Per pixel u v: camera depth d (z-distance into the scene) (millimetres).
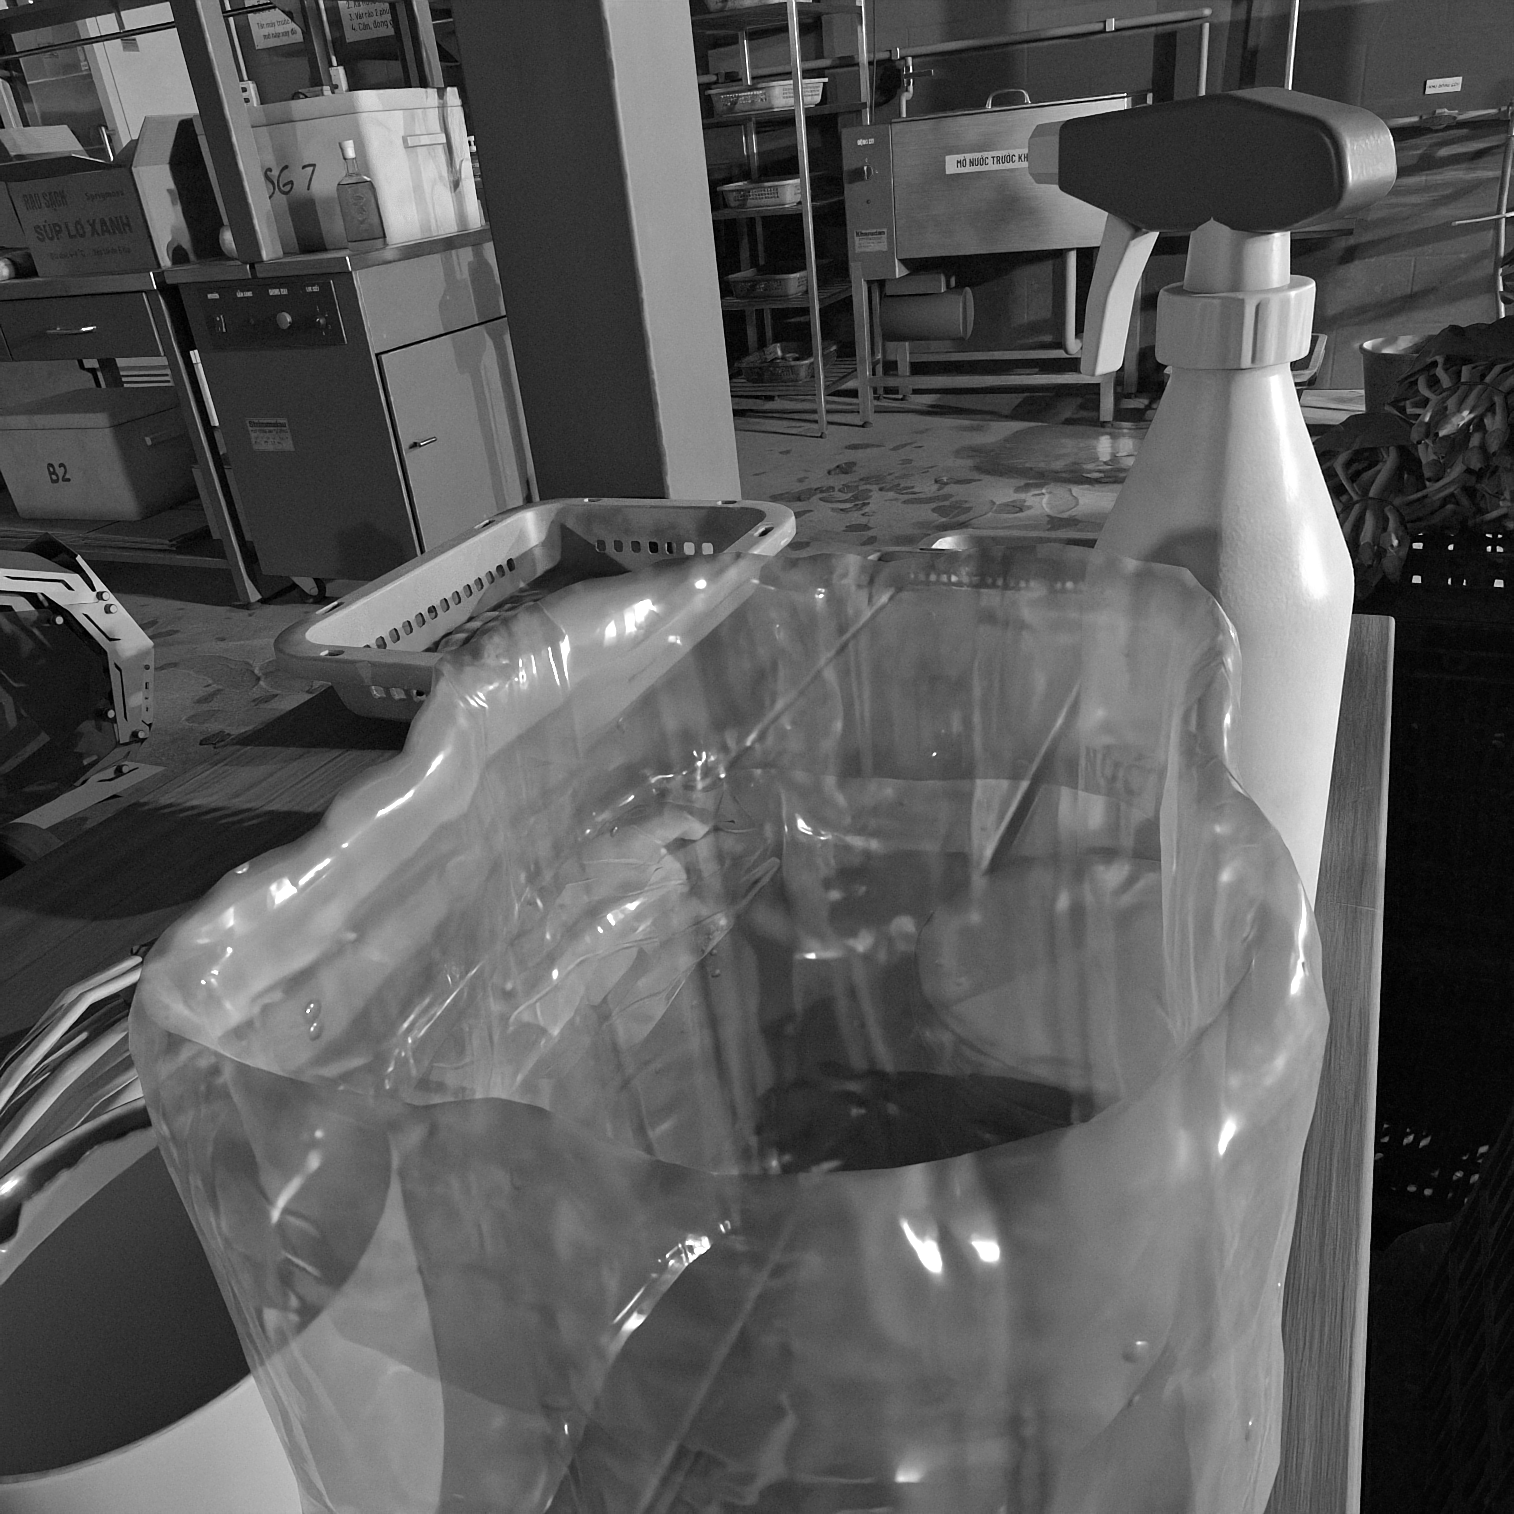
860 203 3951
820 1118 302
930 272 4106
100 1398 228
